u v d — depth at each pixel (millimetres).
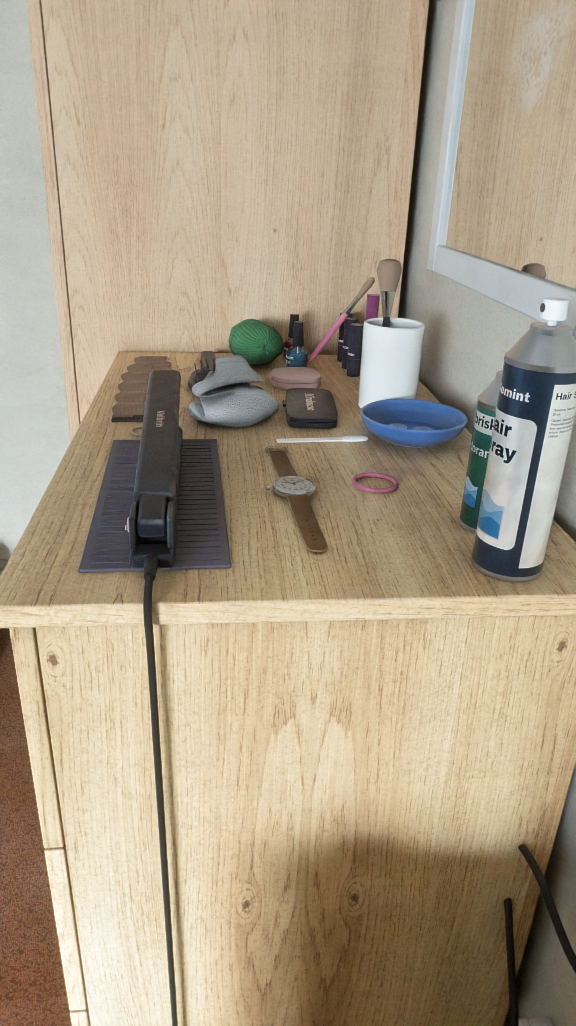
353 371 1052
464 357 929
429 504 655
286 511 630
